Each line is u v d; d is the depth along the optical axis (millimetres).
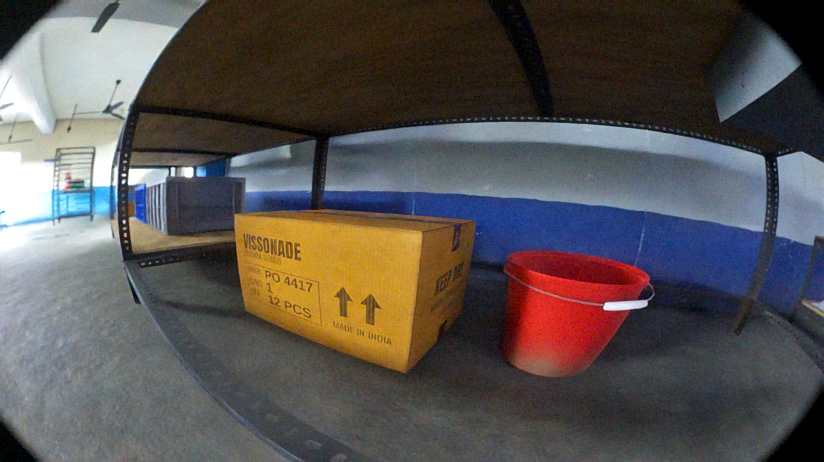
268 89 570
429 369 486
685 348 431
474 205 1137
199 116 672
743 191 498
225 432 240
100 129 3360
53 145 2348
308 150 1591
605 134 797
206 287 826
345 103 731
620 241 850
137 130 709
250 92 574
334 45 366
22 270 479
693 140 592
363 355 505
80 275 673
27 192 2048
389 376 457
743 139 314
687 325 557
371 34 329
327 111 811
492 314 774
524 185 1014
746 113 127
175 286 788
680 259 716
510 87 527
